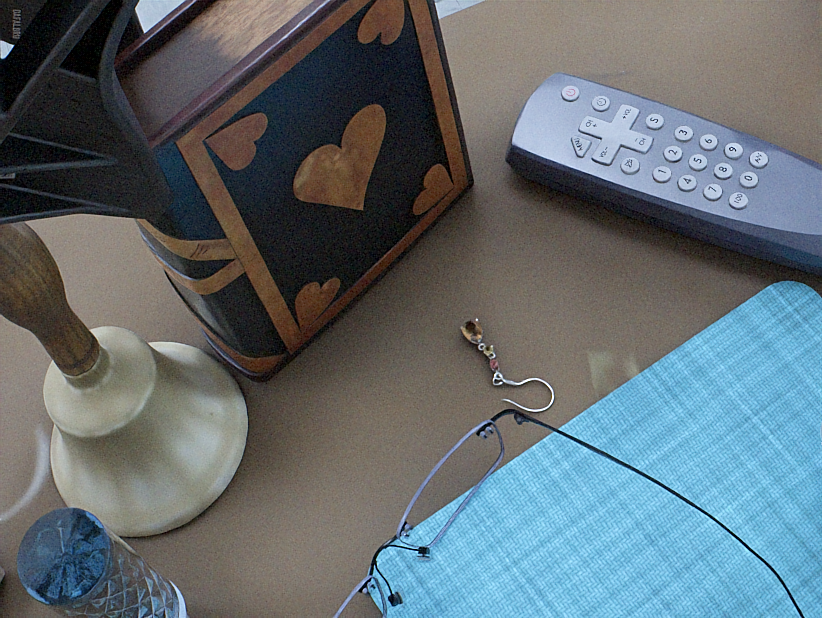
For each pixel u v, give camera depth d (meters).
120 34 0.291
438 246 0.531
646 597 0.465
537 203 0.543
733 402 0.503
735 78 0.579
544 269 0.528
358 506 0.476
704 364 0.510
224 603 0.455
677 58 0.583
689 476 0.488
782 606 0.467
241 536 0.468
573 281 0.526
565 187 0.536
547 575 0.467
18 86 0.293
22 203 0.341
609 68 0.578
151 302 0.511
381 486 0.481
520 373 0.506
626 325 0.518
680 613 0.463
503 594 0.462
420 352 0.508
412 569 0.465
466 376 0.504
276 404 0.493
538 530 0.475
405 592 0.460
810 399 0.506
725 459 0.492
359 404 0.496
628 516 0.479
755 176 0.528
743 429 0.498
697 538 0.477
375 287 0.520
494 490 0.481
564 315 0.519
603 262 0.531
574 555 0.471
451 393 0.500
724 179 0.528
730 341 0.515
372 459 0.485
